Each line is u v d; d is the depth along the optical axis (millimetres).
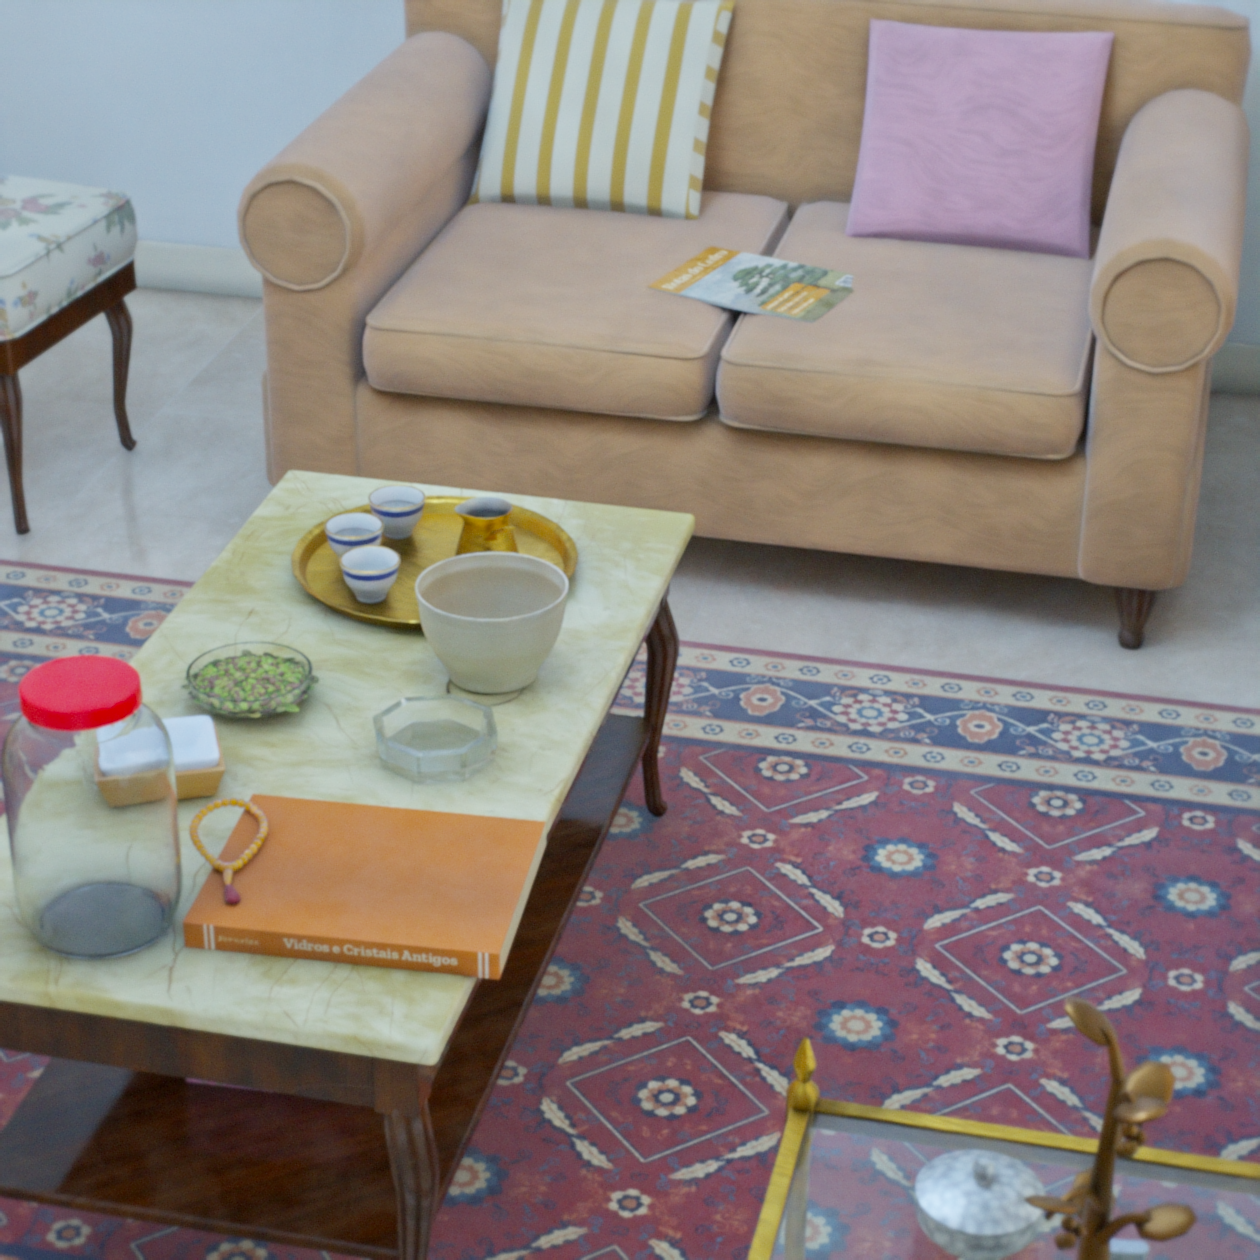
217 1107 2646
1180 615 3948
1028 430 3652
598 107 4191
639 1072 2950
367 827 2550
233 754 2721
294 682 2801
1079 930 3206
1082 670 3795
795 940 3179
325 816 2566
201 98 4892
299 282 3828
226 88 4872
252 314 4966
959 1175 1792
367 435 3933
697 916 3221
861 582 4029
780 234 4247
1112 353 3608
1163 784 3508
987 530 3781
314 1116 2636
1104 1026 1480
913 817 3427
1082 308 3896
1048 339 3769
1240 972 3134
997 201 4058
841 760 3551
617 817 3417
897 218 4096
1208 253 3537
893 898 3262
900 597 3987
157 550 4091
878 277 3969
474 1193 2766
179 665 2885
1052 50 4105
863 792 3480
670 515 3234
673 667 3302
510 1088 2921
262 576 3075
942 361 3694
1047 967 3138
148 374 4705
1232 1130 2875
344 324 3849
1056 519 3750
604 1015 3042
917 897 3264
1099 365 3629
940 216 4079
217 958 2404
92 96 4939
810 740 3596
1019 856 3349
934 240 4104
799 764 3540
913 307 3859
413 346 3806
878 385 3678
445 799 2650
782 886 3282
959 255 4059
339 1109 2646
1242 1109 2907
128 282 4256
